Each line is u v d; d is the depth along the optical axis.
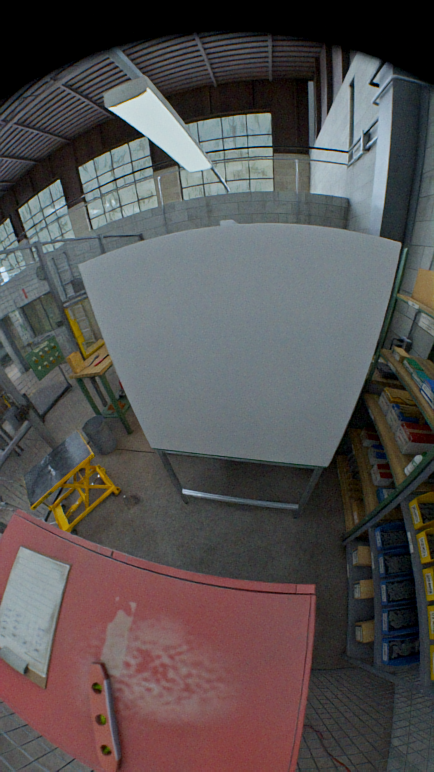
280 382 0.771
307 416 0.867
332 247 0.383
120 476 2.129
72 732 0.136
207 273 0.510
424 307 0.616
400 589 0.821
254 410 0.902
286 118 1.647
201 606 0.339
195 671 0.254
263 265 0.468
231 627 0.310
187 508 1.863
